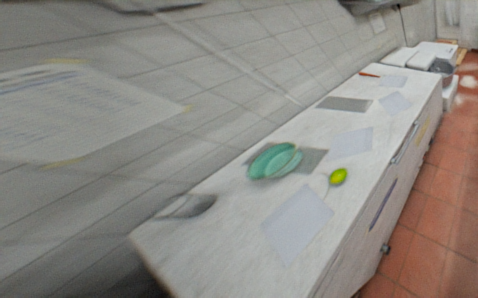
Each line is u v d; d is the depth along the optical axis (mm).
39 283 400
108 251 474
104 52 406
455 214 976
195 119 566
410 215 977
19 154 351
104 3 393
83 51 384
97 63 401
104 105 420
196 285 371
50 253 403
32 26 336
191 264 398
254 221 465
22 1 325
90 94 401
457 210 992
